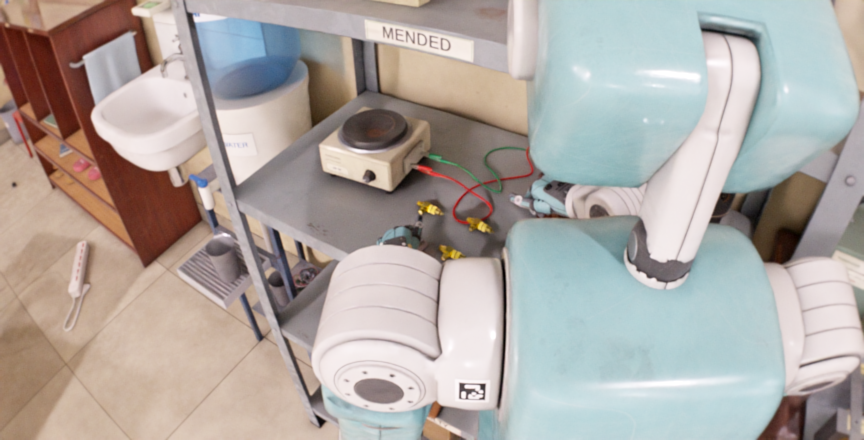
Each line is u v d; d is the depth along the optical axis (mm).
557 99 192
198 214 2202
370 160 890
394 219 884
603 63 174
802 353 273
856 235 592
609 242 284
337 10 553
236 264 1233
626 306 254
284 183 964
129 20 1562
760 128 185
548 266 273
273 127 1137
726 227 300
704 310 250
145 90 1526
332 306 307
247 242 1003
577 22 179
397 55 1133
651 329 245
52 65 1640
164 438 1454
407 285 307
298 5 577
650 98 174
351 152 904
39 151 2210
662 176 226
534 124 236
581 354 241
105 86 1523
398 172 911
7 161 2736
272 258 1312
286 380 1643
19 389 1522
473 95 1091
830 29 174
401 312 291
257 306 1657
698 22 174
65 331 1749
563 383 235
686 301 252
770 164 209
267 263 1307
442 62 1082
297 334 1174
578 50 177
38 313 1808
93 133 1598
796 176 788
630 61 172
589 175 242
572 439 243
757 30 177
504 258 317
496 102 1070
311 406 1444
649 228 244
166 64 1373
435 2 562
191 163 1996
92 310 1837
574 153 222
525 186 943
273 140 1157
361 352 281
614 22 175
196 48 772
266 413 1549
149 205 1940
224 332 1783
